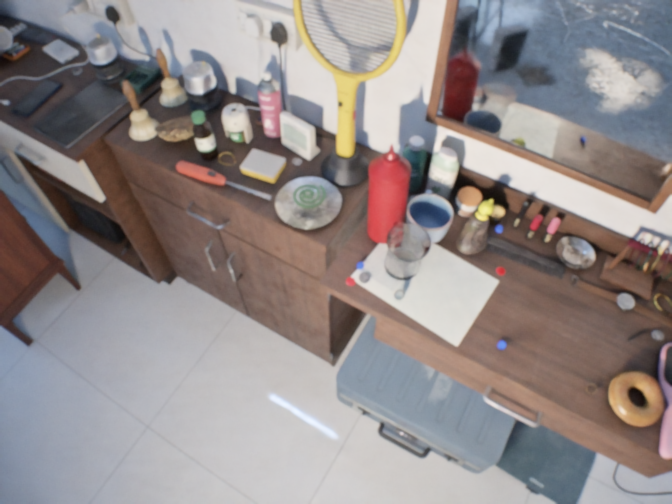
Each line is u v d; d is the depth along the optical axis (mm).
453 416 1421
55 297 1864
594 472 1490
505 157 1006
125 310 1833
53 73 1432
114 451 1535
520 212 1016
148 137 1222
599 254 1020
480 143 1014
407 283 981
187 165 1140
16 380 1666
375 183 905
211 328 1792
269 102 1125
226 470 1509
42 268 1661
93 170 1299
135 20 1310
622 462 884
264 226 1122
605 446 872
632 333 914
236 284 1533
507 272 996
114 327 1792
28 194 1843
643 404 833
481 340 910
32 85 1403
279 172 1140
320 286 993
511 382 868
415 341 963
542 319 934
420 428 1403
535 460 1497
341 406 1629
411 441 1561
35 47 1525
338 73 932
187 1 1148
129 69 1433
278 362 1718
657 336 905
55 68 1450
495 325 928
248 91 1292
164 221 1458
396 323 935
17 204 2140
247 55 1187
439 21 854
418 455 1487
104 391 1651
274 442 1561
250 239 1218
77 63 1461
